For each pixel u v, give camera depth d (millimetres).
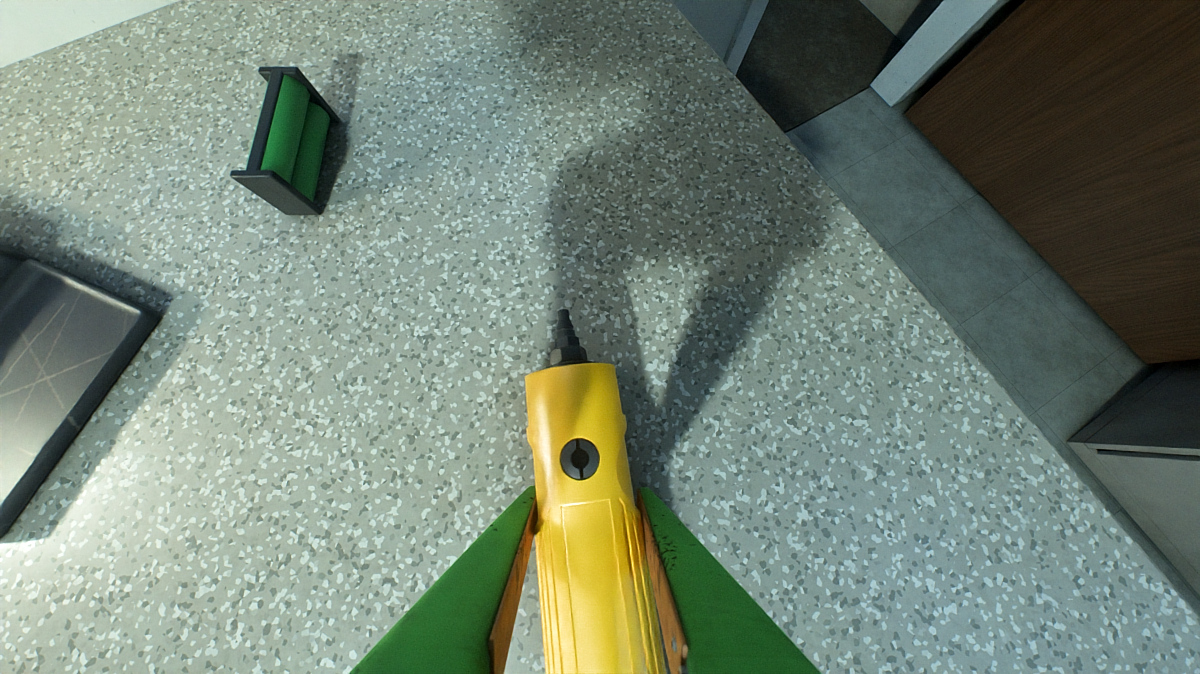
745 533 163
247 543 160
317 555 159
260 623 153
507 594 95
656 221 200
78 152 209
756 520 164
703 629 83
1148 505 971
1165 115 890
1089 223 1089
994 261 1227
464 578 99
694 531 163
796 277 193
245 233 197
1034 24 994
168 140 211
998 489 168
